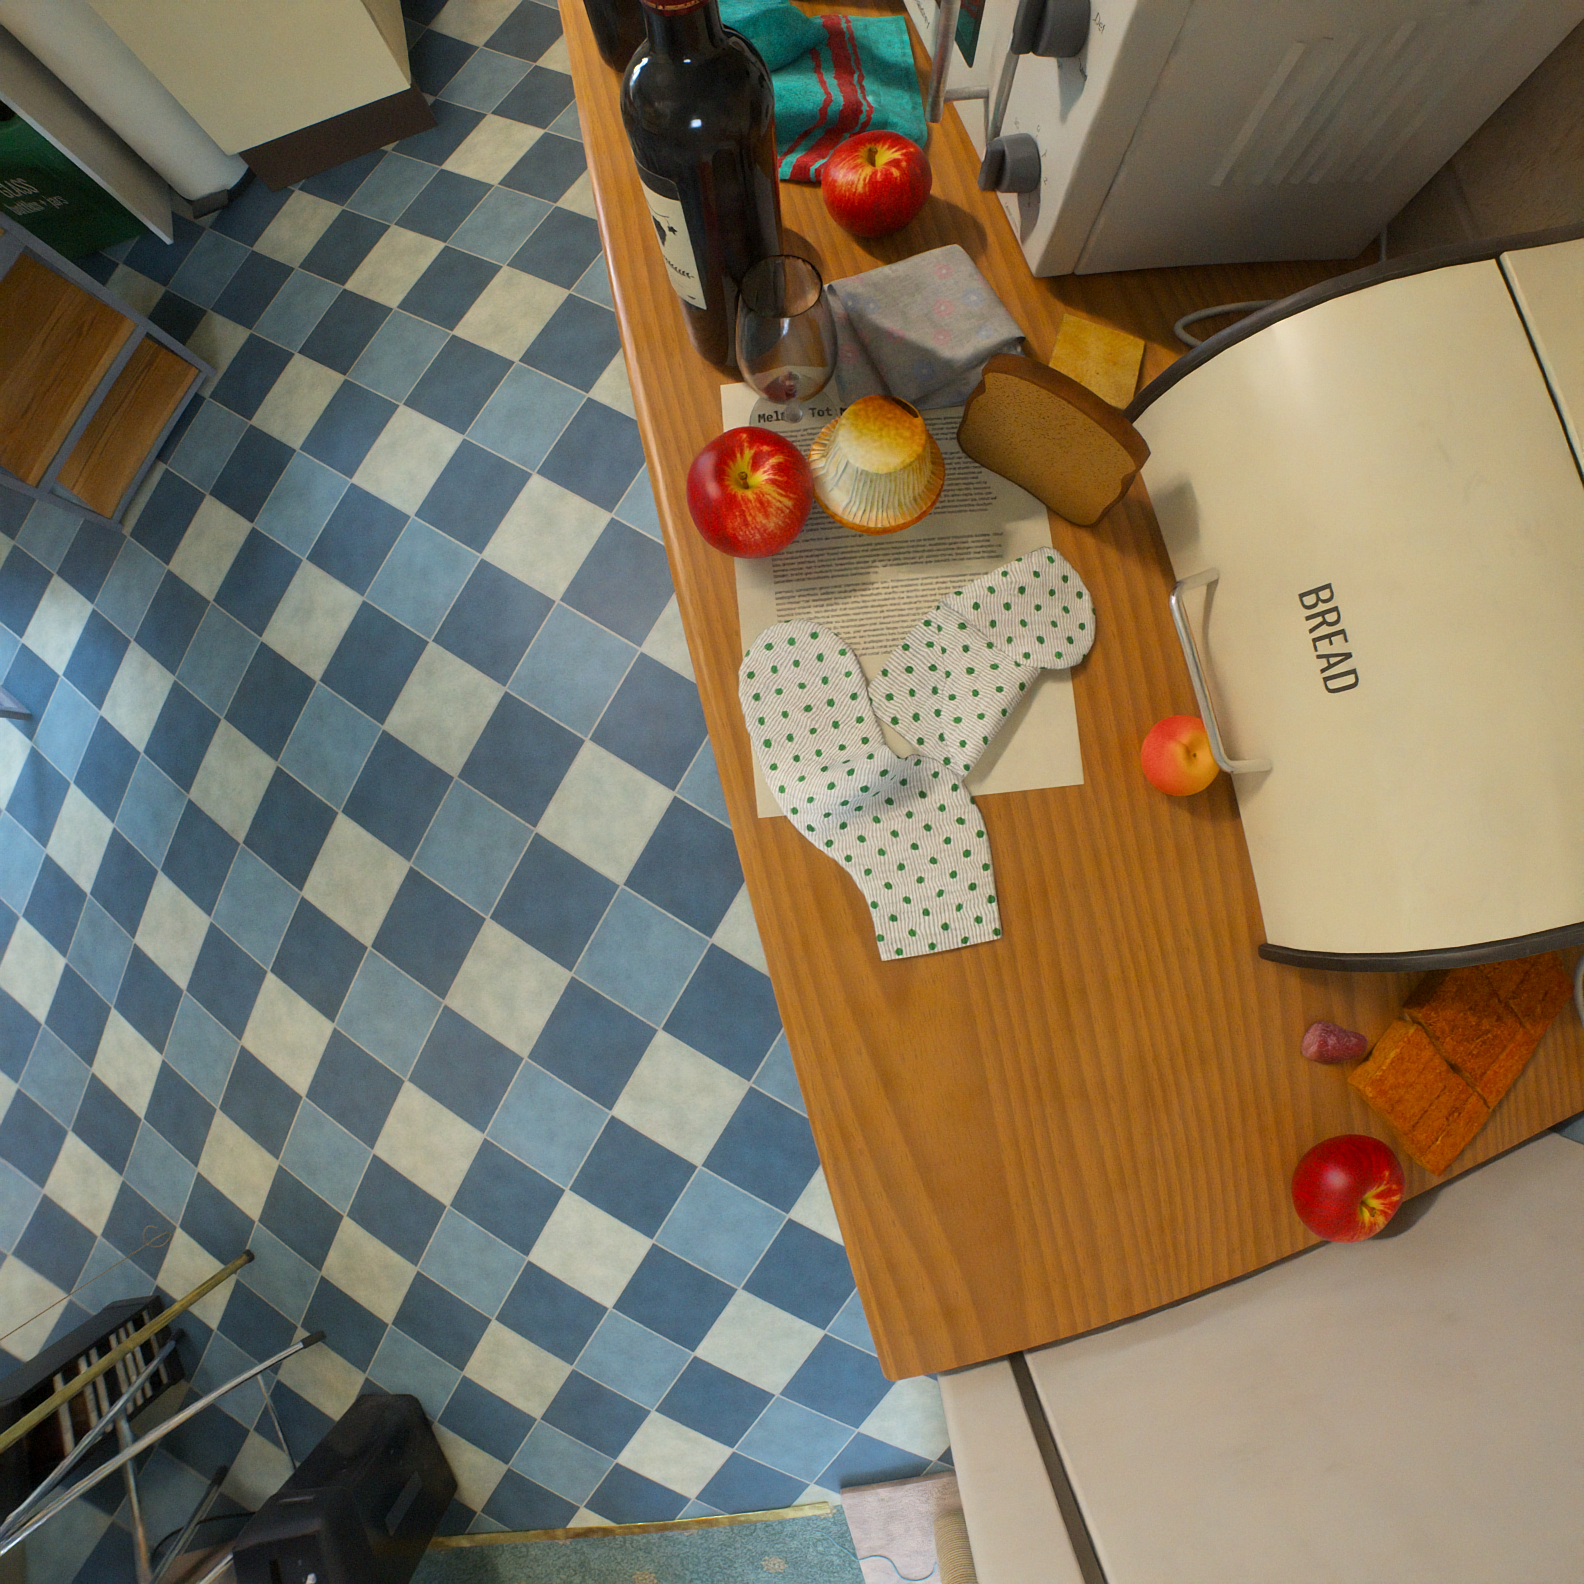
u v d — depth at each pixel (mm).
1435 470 312
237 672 1392
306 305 1424
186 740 1387
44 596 1404
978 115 439
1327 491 348
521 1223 1349
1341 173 366
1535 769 302
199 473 1410
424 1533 1169
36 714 1393
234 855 1378
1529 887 307
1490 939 320
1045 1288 454
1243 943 462
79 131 1246
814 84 448
